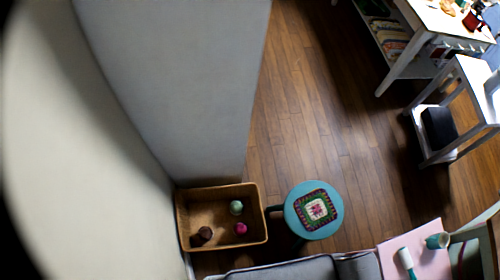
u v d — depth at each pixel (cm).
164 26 42.6
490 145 194.3
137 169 68.8
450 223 149.9
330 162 161.2
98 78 45.9
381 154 169.8
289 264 91.5
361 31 231.3
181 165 104.2
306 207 117.0
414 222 147.9
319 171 157.1
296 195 120.5
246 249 127.4
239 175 130.8
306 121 173.0
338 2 249.4
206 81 59.7
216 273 117.6
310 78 191.5
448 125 161.7
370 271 76.8
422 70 186.0
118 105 58.4
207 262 119.8
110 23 37.8
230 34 48.6
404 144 177.0
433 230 99.5
